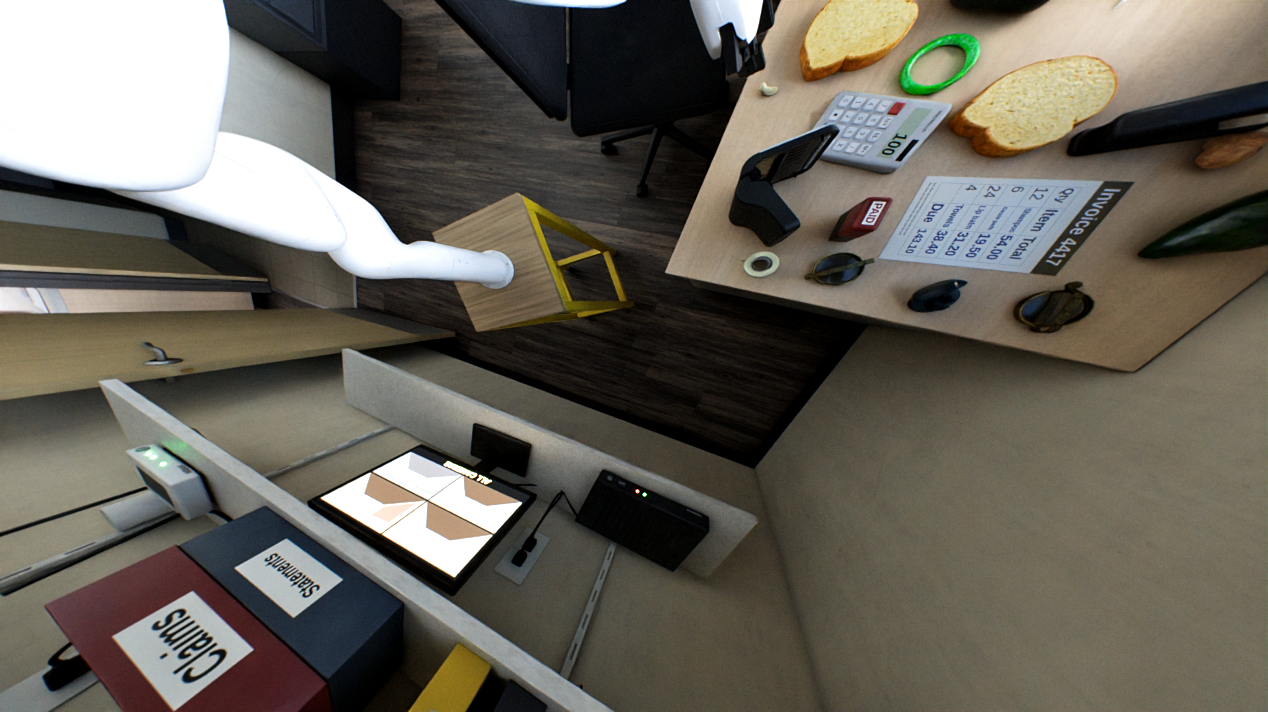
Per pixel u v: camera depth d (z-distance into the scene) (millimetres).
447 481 645
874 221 338
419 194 1537
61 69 109
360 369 923
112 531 523
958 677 372
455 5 448
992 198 351
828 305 442
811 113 385
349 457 806
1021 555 371
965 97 335
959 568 424
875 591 520
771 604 668
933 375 621
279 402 962
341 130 1517
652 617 585
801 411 1084
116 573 310
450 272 514
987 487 439
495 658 301
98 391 833
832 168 394
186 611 295
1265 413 268
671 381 1349
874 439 690
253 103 1239
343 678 294
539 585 596
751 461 1283
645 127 984
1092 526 330
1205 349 315
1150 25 282
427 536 512
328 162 1530
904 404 656
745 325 1164
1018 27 309
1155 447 315
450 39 1238
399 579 349
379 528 511
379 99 1445
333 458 790
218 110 145
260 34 1115
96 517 538
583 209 1254
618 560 688
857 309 431
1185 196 304
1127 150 308
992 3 299
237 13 1018
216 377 1015
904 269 399
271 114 1294
